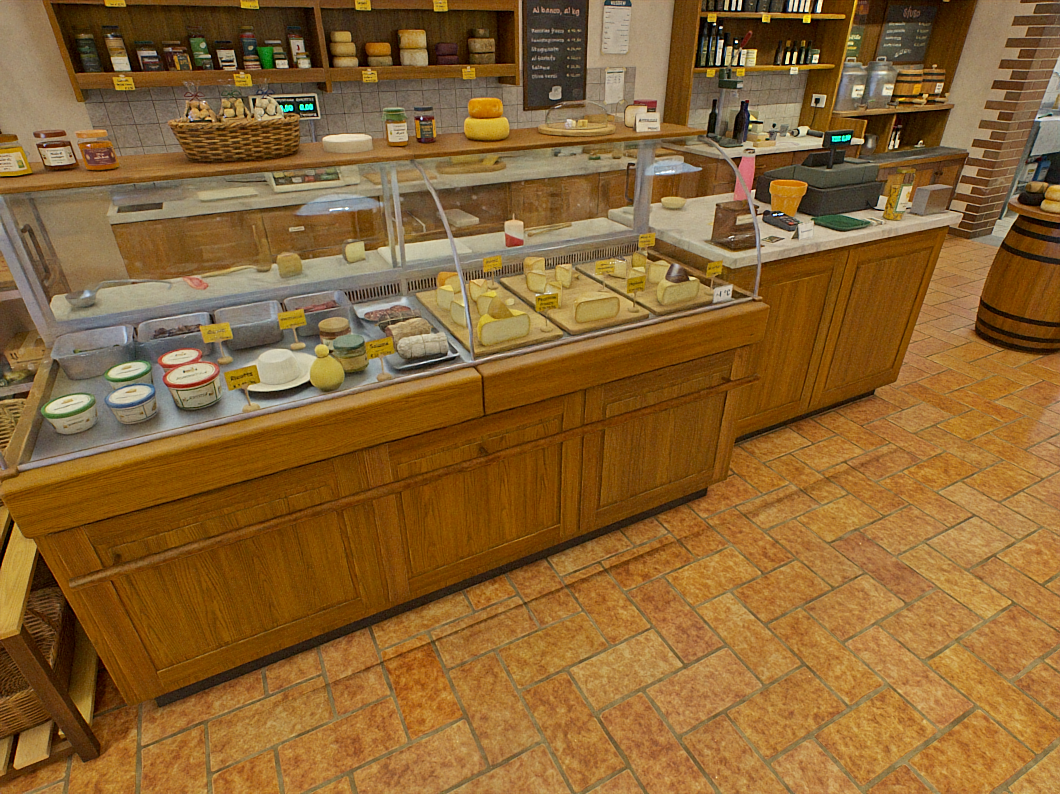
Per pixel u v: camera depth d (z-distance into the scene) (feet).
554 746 5.142
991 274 11.630
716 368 6.609
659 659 5.859
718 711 5.409
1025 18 15.492
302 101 10.372
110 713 5.405
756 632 6.122
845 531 7.367
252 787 4.867
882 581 6.690
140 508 4.250
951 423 9.419
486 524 6.060
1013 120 16.322
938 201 8.351
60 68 9.273
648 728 5.274
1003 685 5.614
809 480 8.216
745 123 14.439
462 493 5.727
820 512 7.662
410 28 11.173
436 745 5.153
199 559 4.766
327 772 4.965
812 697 5.518
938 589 6.599
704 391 6.252
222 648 5.251
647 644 6.004
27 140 9.469
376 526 5.447
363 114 11.468
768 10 13.797
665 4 13.270
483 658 5.874
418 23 11.197
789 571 6.818
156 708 5.444
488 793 4.824
